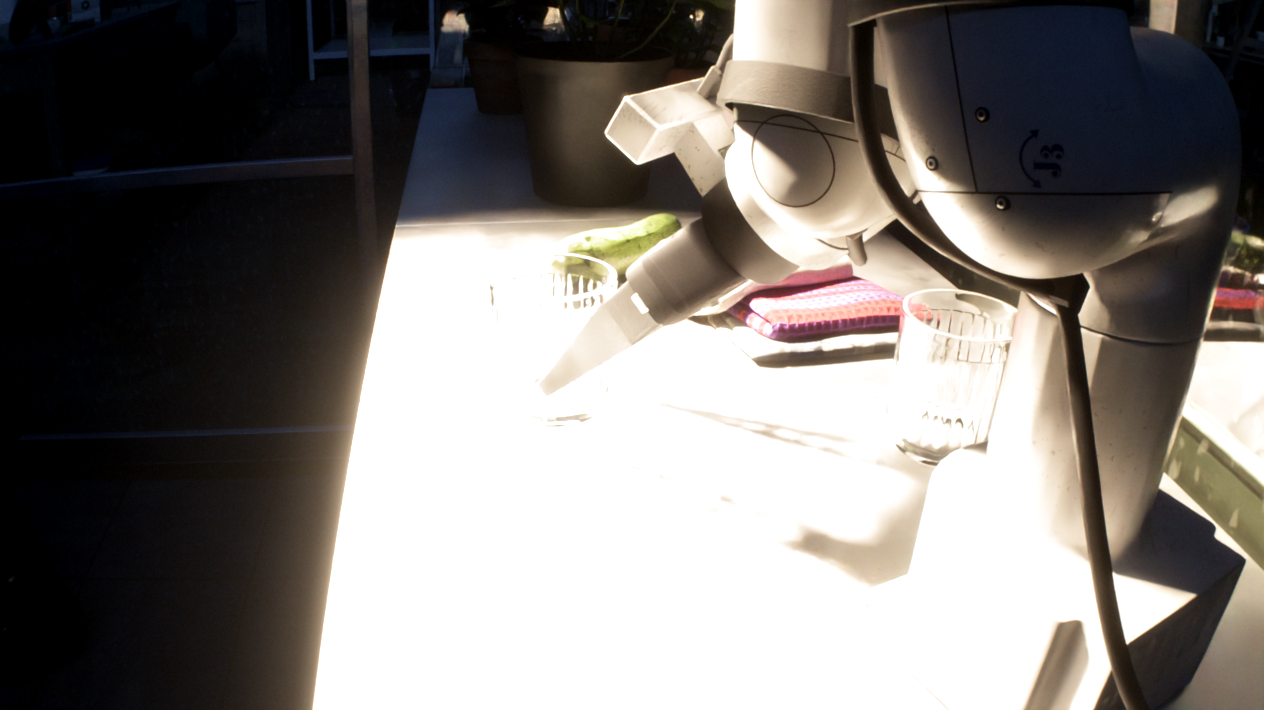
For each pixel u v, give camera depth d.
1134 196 0.231
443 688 0.388
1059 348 0.329
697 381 0.656
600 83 0.946
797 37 0.341
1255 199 4.653
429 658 0.405
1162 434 0.327
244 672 1.472
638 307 0.462
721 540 0.491
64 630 1.424
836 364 0.686
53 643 1.411
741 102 0.360
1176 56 0.263
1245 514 0.752
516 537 0.490
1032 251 0.244
